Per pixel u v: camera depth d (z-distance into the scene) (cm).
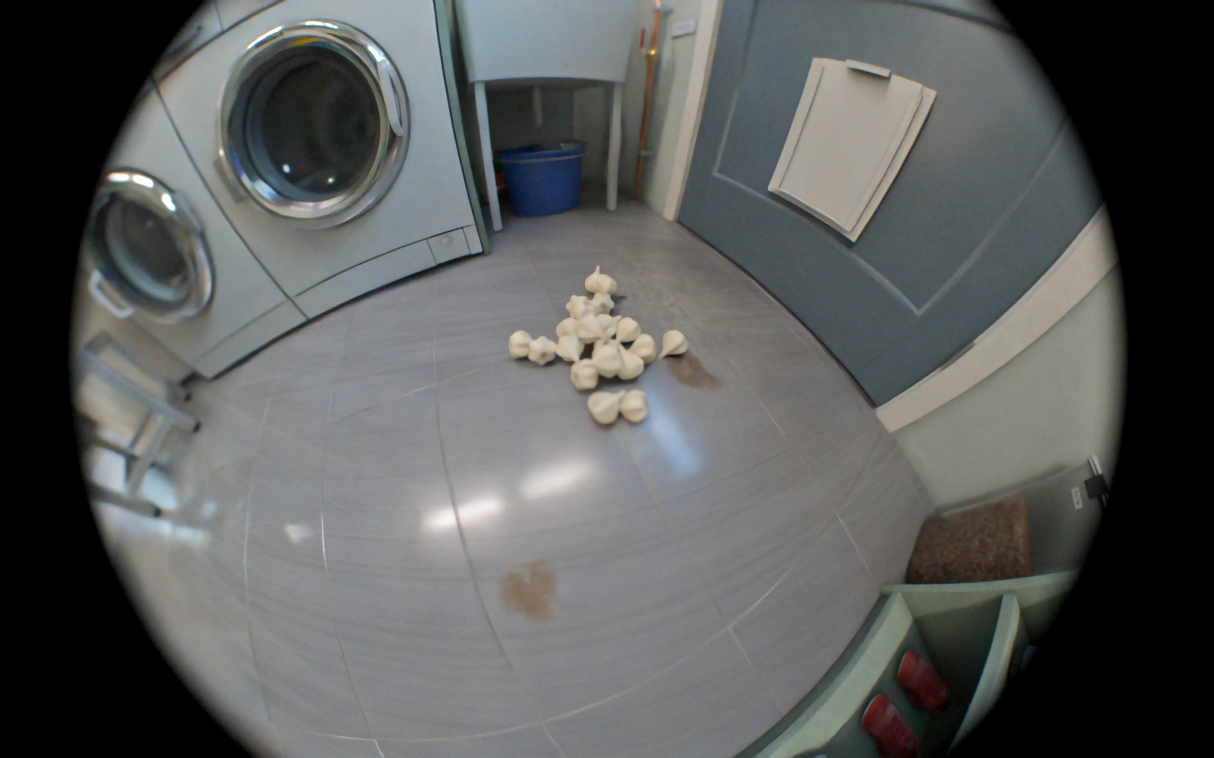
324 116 35.8
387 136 31.9
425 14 17.3
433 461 34.8
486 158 60.5
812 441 39.2
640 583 26.2
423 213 52.9
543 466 36.3
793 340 56.4
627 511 32.7
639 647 20.4
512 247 75.8
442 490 32.2
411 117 33.8
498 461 36.1
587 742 10.6
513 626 21.4
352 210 38.7
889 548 23.1
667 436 40.2
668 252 78.0
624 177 113.2
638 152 87.7
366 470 31.6
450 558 26.1
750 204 61.4
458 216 58.9
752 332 56.9
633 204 106.0
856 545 25.4
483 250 74.8
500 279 64.7
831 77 22.4
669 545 29.6
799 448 38.5
